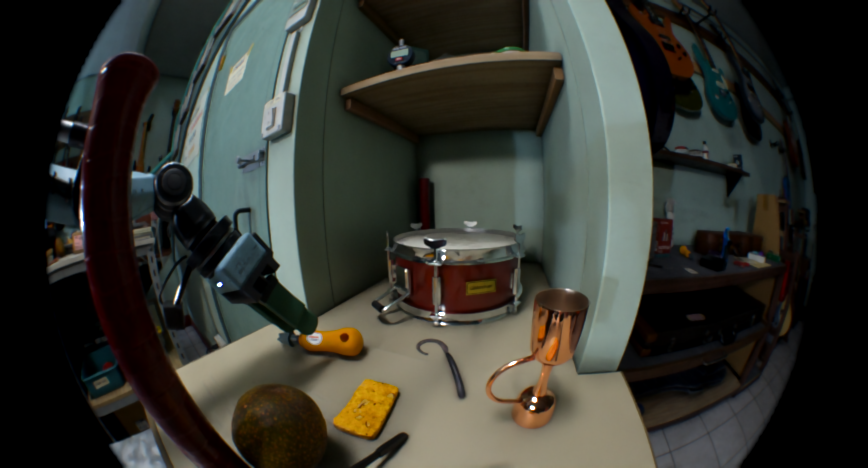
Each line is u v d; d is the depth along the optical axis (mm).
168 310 99
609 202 179
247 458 57
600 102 165
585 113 215
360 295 470
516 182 671
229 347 221
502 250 345
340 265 433
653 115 207
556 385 189
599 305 193
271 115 284
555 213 465
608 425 113
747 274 209
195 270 707
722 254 394
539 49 395
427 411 177
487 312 346
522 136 642
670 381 515
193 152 575
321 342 253
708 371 371
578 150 268
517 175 667
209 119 475
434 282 334
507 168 674
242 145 372
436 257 331
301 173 330
